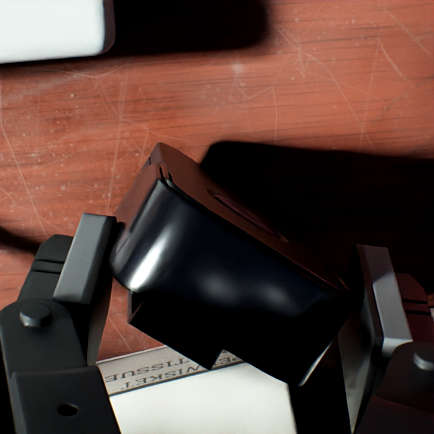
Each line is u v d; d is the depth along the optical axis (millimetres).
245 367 229
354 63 252
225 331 168
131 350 257
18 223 249
